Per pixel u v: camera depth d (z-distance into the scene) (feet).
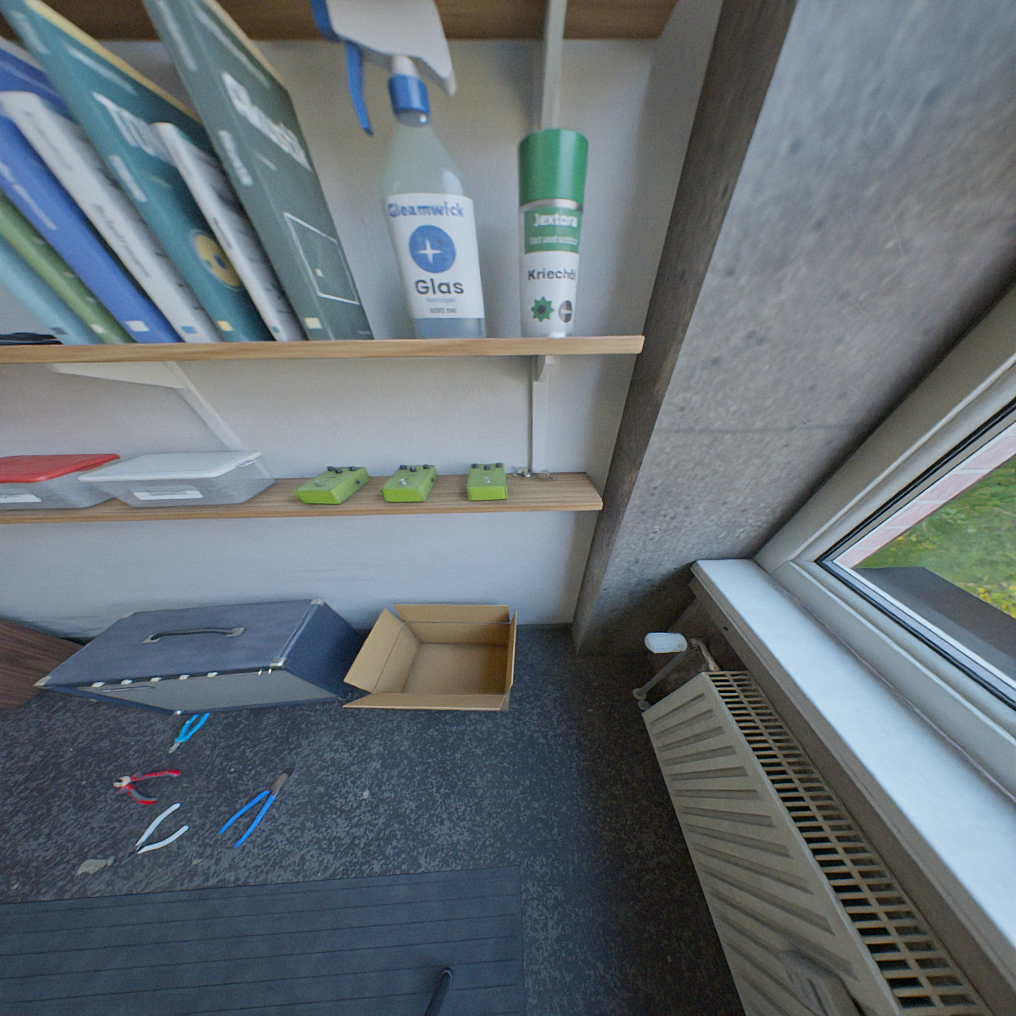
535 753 2.908
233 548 2.646
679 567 2.286
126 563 2.769
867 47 0.678
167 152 0.830
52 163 0.756
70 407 1.671
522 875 2.249
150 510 1.656
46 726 3.174
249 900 2.159
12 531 2.408
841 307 1.052
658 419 1.355
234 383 1.598
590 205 1.144
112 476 1.484
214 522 2.393
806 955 1.246
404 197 0.890
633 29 0.839
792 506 1.810
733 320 1.072
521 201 0.925
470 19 0.806
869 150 0.790
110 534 2.466
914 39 0.673
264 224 0.835
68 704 3.365
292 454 1.938
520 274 1.068
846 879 1.167
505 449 1.953
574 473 2.024
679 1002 1.812
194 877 2.263
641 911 2.101
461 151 1.040
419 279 1.034
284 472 2.044
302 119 0.982
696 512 1.827
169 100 0.841
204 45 0.641
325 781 2.745
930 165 0.812
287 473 2.051
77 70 0.660
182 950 1.985
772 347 1.143
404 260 1.004
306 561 2.822
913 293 1.027
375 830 2.466
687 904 2.124
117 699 2.725
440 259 0.993
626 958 1.943
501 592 3.363
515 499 1.709
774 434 1.430
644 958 1.942
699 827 2.046
